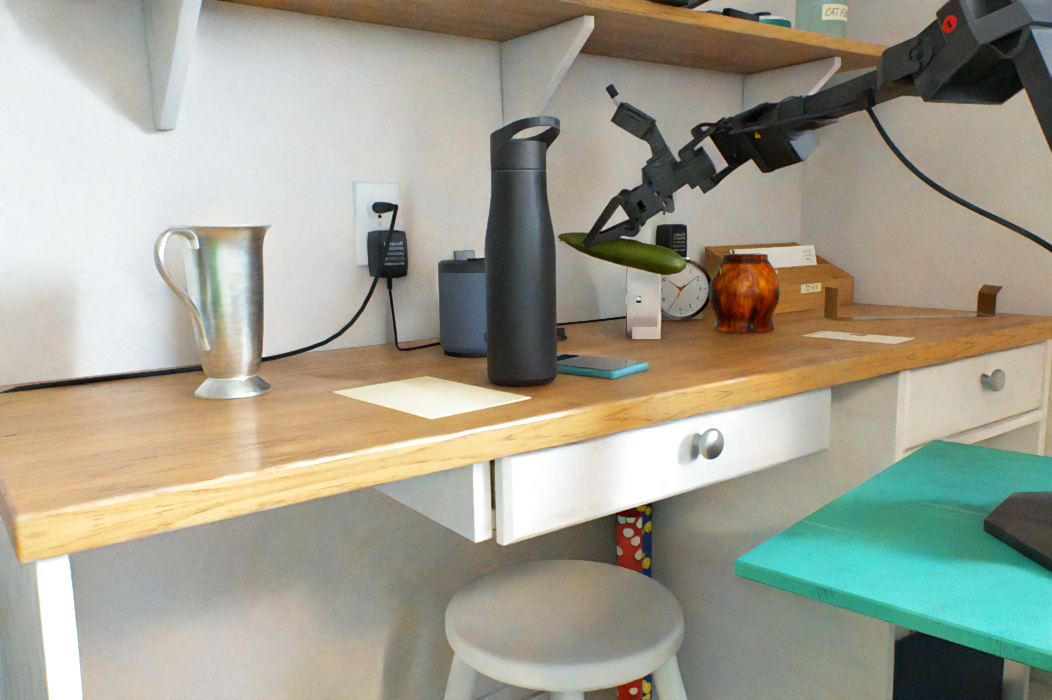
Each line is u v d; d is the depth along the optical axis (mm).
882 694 1140
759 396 874
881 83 735
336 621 1168
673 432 831
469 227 1226
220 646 1074
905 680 1193
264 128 1034
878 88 754
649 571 1430
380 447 615
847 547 605
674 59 1377
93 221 934
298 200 1069
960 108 1424
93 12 914
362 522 1175
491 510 737
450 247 1211
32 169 895
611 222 1391
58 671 522
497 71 1225
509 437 684
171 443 636
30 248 902
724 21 1175
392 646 1227
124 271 958
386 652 1222
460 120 1197
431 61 1160
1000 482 748
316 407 752
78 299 934
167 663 1037
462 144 1204
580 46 1102
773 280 1181
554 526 751
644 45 1264
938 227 1473
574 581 1099
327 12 1039
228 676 1084
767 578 570
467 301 1005
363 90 1105
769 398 885
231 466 570
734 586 1331
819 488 1184
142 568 1006
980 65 699
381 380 878
